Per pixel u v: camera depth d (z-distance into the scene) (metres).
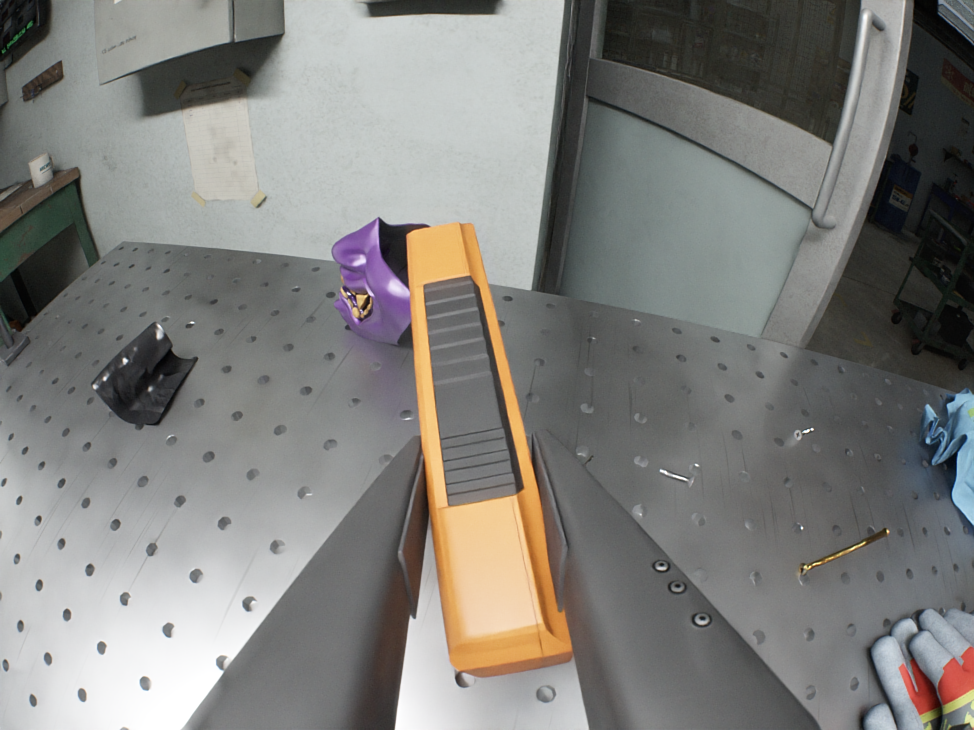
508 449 0.127
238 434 0.361
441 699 0.220
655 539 0.311
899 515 0.305
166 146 0.827
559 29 0.585
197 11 0.473
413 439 0.141
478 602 0.100
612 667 0.056
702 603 0.064
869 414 0.415
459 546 0.110
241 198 0.896
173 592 0.243
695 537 0.311
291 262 0.582
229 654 0.220
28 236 0.764
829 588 0.262
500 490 0.119
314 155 0.808
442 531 0.114
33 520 0.245
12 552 0.212
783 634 0.240
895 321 2.048
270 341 0.457
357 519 0.097
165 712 0.172
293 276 0.555
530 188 0.784
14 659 0.139
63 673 0.158
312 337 0.465
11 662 0.135
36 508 0.255
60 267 1.205
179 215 0.957
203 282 0.541
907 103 3.039
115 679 0.176
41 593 0.199
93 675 0.170
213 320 0.479
